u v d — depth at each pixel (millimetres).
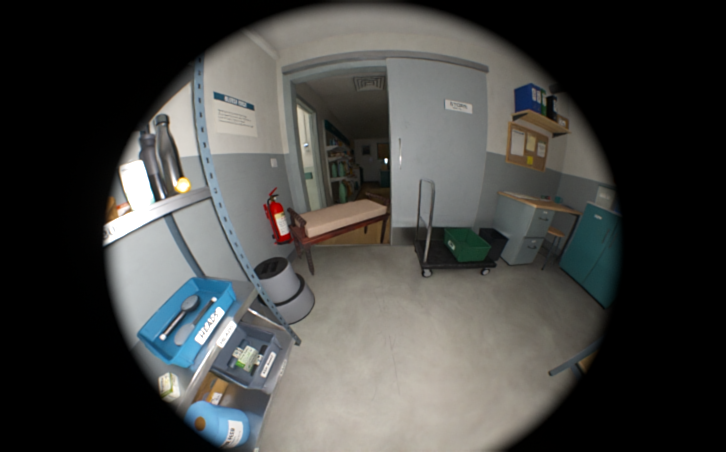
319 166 2473
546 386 317
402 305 1063
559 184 1167
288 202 1548
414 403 484
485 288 1096
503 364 540
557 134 801
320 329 911
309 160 2524
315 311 1046
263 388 460
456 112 1000
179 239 455
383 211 1584
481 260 1185
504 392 404
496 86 779
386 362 702
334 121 3148
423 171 1348
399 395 531
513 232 1223
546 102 610
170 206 204
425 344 773
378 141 6853
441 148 1211
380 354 749
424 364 664
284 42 607
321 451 288
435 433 335
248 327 653
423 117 1073
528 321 720
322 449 297
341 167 2854
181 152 396
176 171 228
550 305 758
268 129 1035
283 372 631
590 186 707
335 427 397
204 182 577
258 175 1036
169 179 218
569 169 946
